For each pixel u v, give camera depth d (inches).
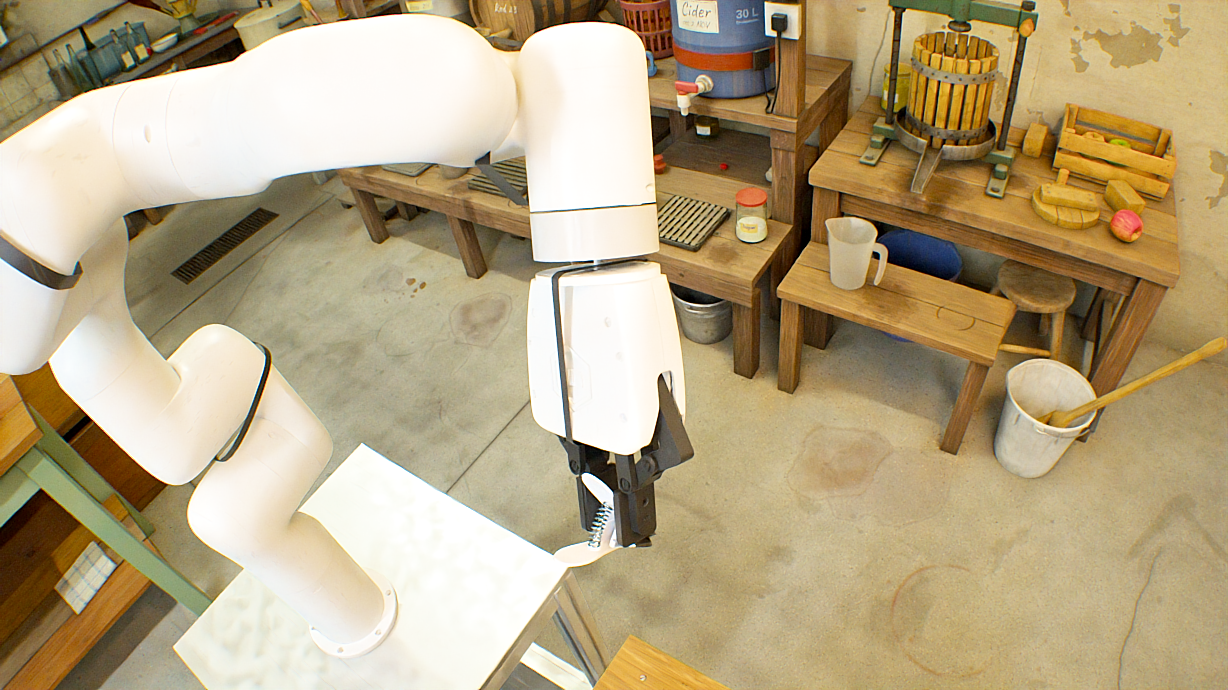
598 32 13.22
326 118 11.59
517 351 86.66
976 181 59.96
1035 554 57.46
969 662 51.63
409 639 30.18
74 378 17.58
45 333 13.79
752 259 68.93
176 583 57.54
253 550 22.74
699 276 70.43
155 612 63.77
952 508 62.59
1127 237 50.04
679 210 75.41
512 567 32.51
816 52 76.84
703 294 86.04
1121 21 53.99
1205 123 54.55
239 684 28.88
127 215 140.23
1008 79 65.33
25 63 109.97
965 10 51.55
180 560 68.61
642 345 14.36
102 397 18.21
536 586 31.62
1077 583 54.53
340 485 37.39
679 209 75.56
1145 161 53.16
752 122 66.59
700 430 73.98
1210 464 60.03
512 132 14.80
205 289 108.95
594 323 14.61
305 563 25.36
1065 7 56.60
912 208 59.97
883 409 72.57
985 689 49.69
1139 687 46.53
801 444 70.83
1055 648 50.80
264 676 29.15
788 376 74.06
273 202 128.61
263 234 119.48
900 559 59.73
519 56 14.21
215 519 21.79
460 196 86.10
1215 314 65.85
